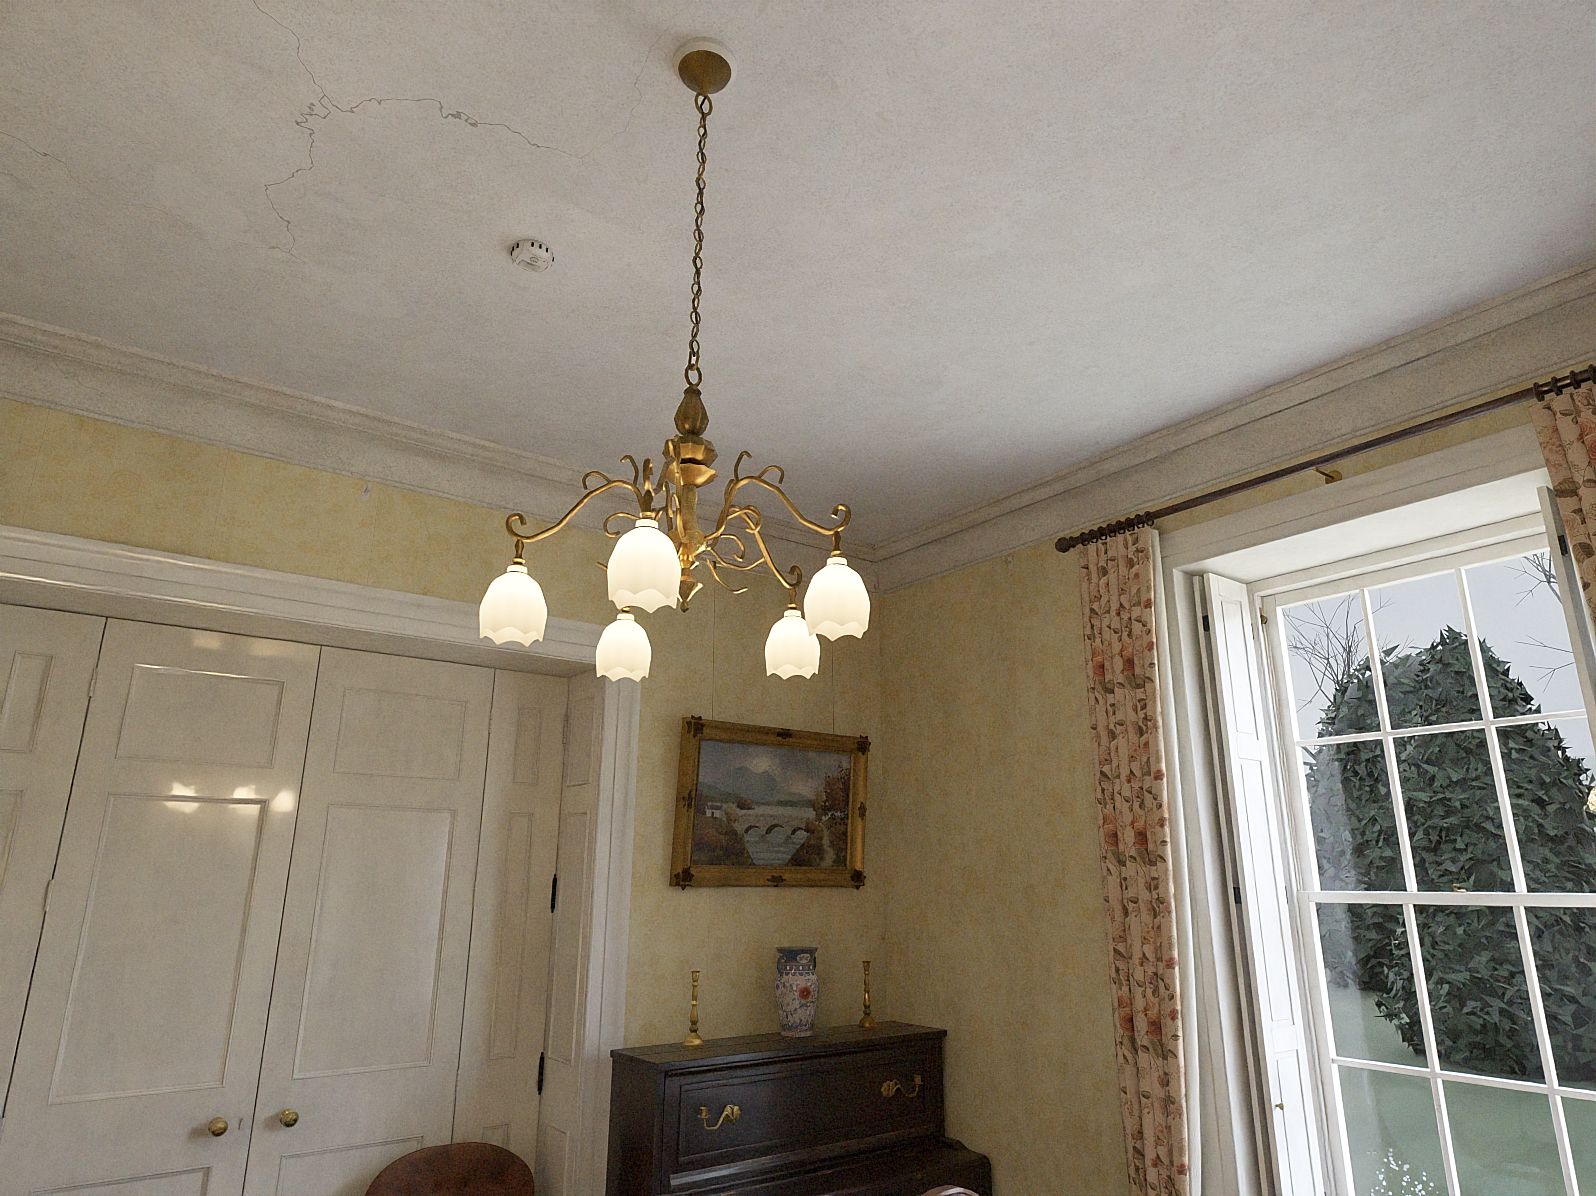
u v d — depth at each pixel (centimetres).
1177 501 400.5
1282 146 237.8
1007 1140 413.4
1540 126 231.2
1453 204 257.8
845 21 203.7
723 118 229.7
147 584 333.7
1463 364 318.8
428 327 316.9
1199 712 382.9
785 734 466.4
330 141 237.3
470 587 403.2
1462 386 320.3
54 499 324.4
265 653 383.5
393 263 284.1
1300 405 353.5
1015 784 442.7
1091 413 373.2
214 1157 339.2
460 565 402.7
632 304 303.8
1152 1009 353.1
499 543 415.1
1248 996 353.2
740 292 297.4
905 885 487.3
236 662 376.8
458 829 413.0
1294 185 251.0
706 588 473.9
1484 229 267.6
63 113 228.9
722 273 288.2
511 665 433.3
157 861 349.1
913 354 332.0
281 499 366.8
